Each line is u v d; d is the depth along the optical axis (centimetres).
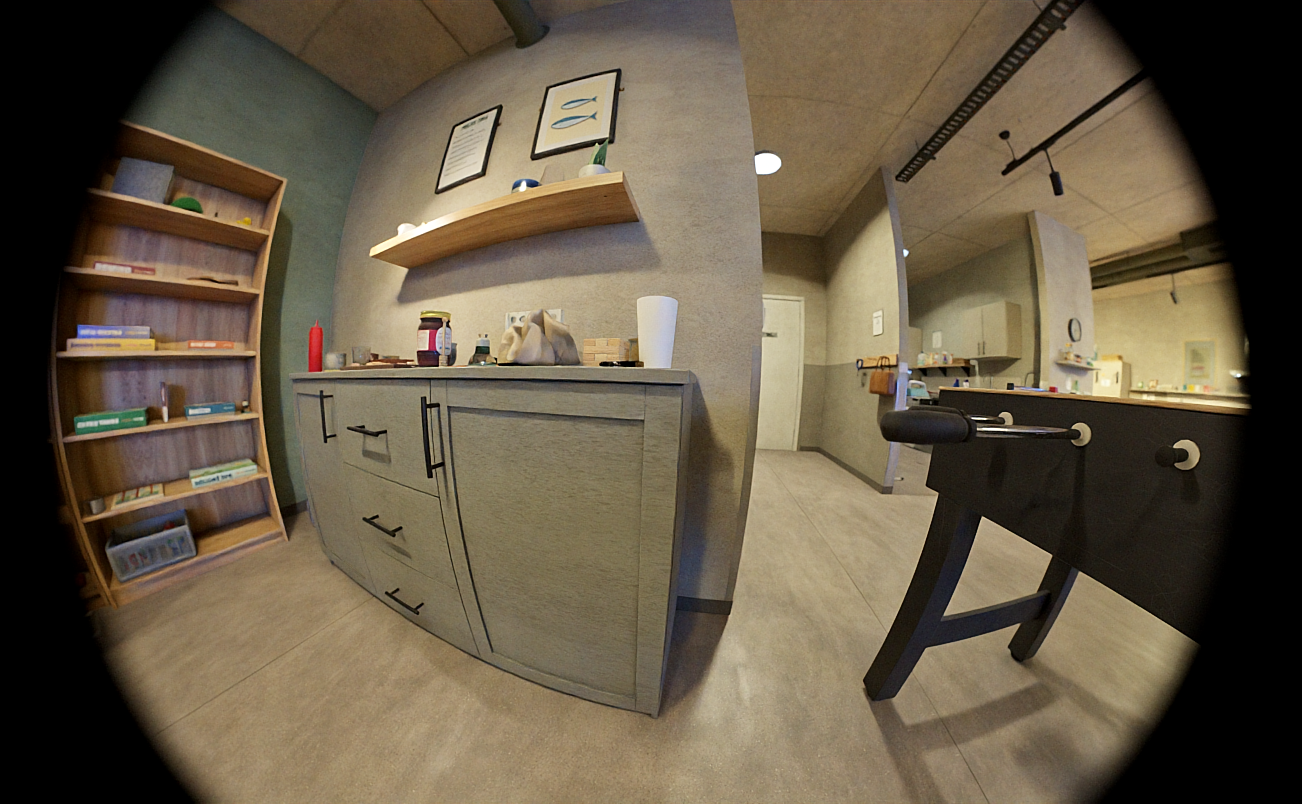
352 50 55.2
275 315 89.9
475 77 91.9
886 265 190.3
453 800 23.1
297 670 33.1
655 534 44.0
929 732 30.9
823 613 86.2
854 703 47.6
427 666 55.1
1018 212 134.6
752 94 132.0
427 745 33.0
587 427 45.3
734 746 42.9
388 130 107.7
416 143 102.5
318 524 75.7
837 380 301.1
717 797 30.8
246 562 55.5
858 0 48.5
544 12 74.4
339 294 123.3
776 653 71.6
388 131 107.7
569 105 83.4
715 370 85.5
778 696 55.7
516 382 46.3
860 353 247.6
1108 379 152.4
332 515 71.0
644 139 81.4
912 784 20.9
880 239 192.7
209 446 56.2
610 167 84.9
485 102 92.0
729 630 84.1
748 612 92.4
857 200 217.8
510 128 90.7
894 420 22.3
